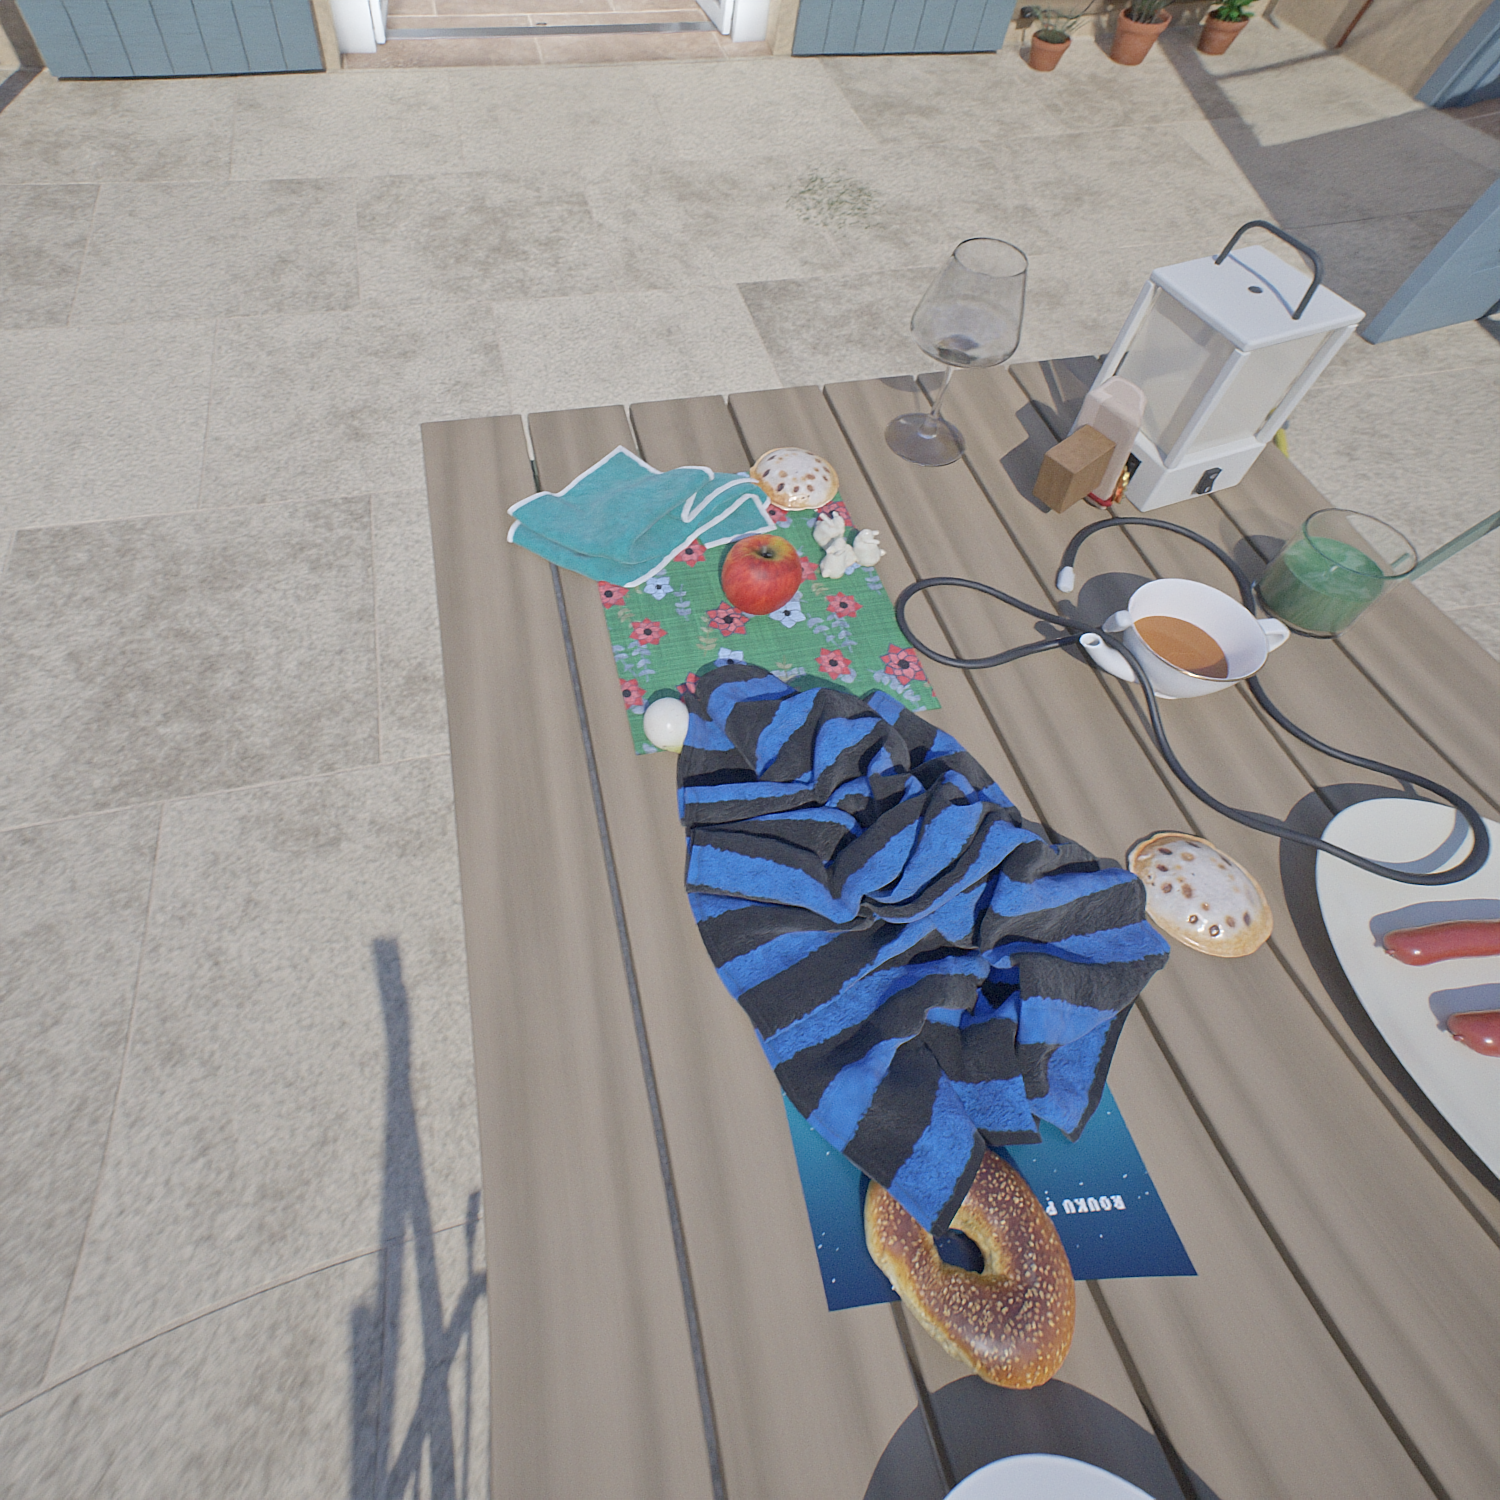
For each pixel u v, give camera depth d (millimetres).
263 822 1543
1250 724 870
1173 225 2833
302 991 1389
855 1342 590
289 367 2251
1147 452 1005
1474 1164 680
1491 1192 673
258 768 1602
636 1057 671
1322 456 2221
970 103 3281
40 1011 1368
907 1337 601
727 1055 675
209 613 1796
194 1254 1215
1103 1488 555
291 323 2355
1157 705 877
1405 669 919
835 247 2695
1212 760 844
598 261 2597
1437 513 2118
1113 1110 670
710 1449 1136
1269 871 784
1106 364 1025
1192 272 944
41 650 1730
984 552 986
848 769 781
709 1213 620
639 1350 582
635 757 815
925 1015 671
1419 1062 691
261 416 2141
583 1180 627
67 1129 1288
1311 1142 673
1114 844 789
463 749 813
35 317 2314
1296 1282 632
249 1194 1246
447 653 874
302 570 1870
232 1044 1345
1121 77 3439
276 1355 1166
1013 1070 646
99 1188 1254
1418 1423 610
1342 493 2146
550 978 701
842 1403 576
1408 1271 643
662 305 2486
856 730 773
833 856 757
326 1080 1321
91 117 2907
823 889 716
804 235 2727
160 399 2158
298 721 1660
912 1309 593
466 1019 1373
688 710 803
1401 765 854
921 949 723
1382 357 2461
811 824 751
